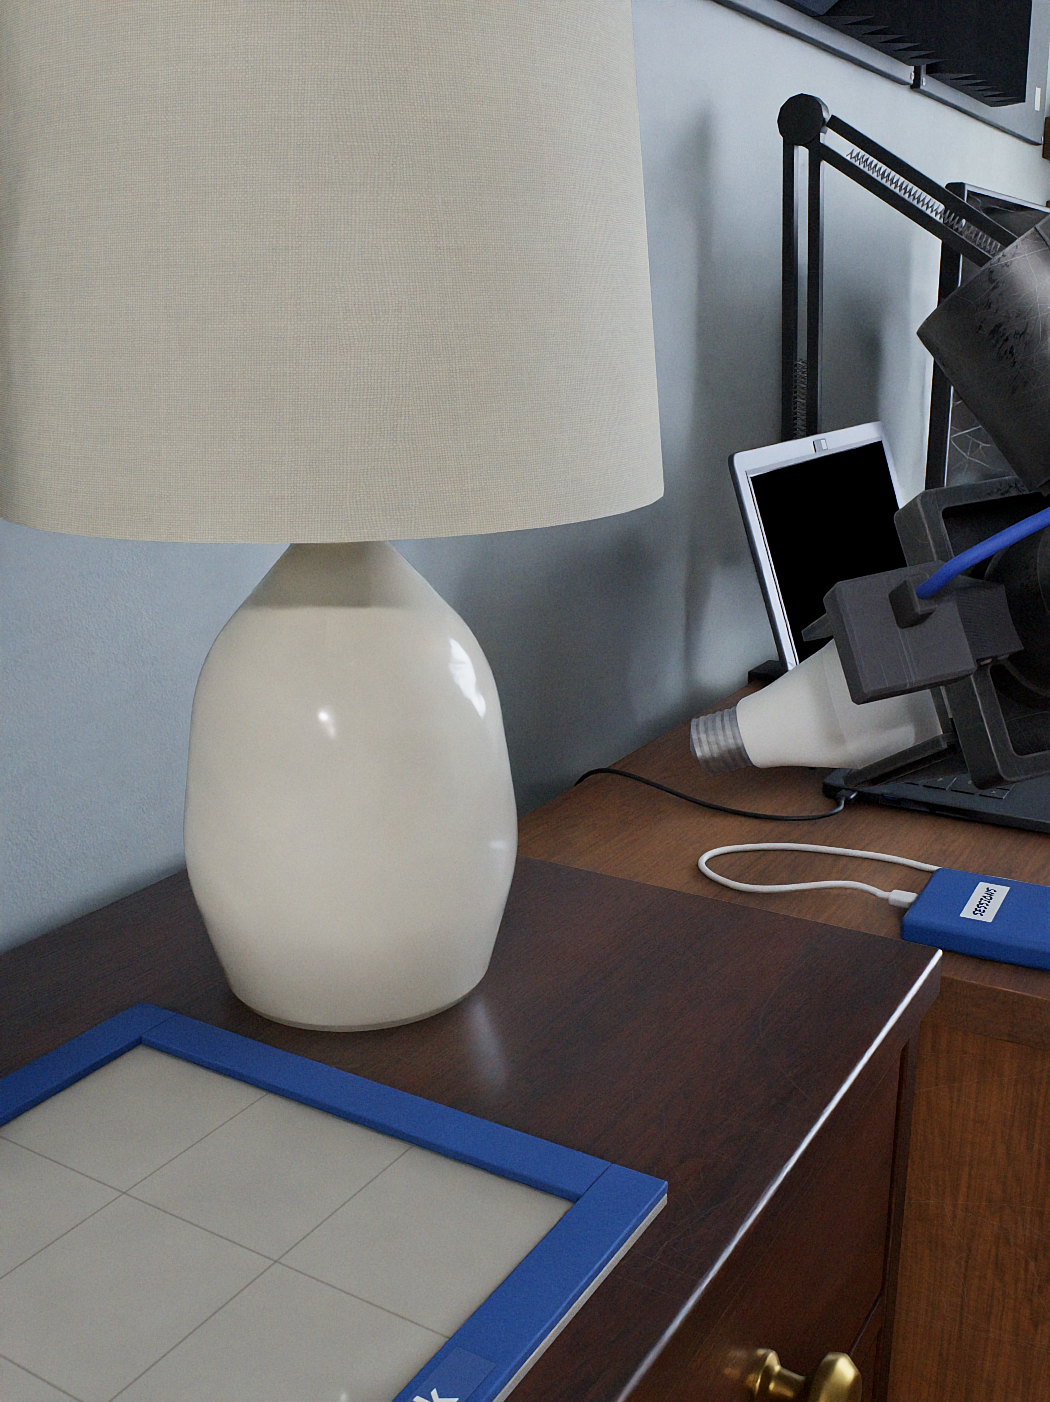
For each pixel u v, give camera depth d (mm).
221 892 499
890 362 1567
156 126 377
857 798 918
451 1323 358
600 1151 439
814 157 1104
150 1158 429
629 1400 341
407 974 504
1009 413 380
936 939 704
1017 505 479
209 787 497
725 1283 392
